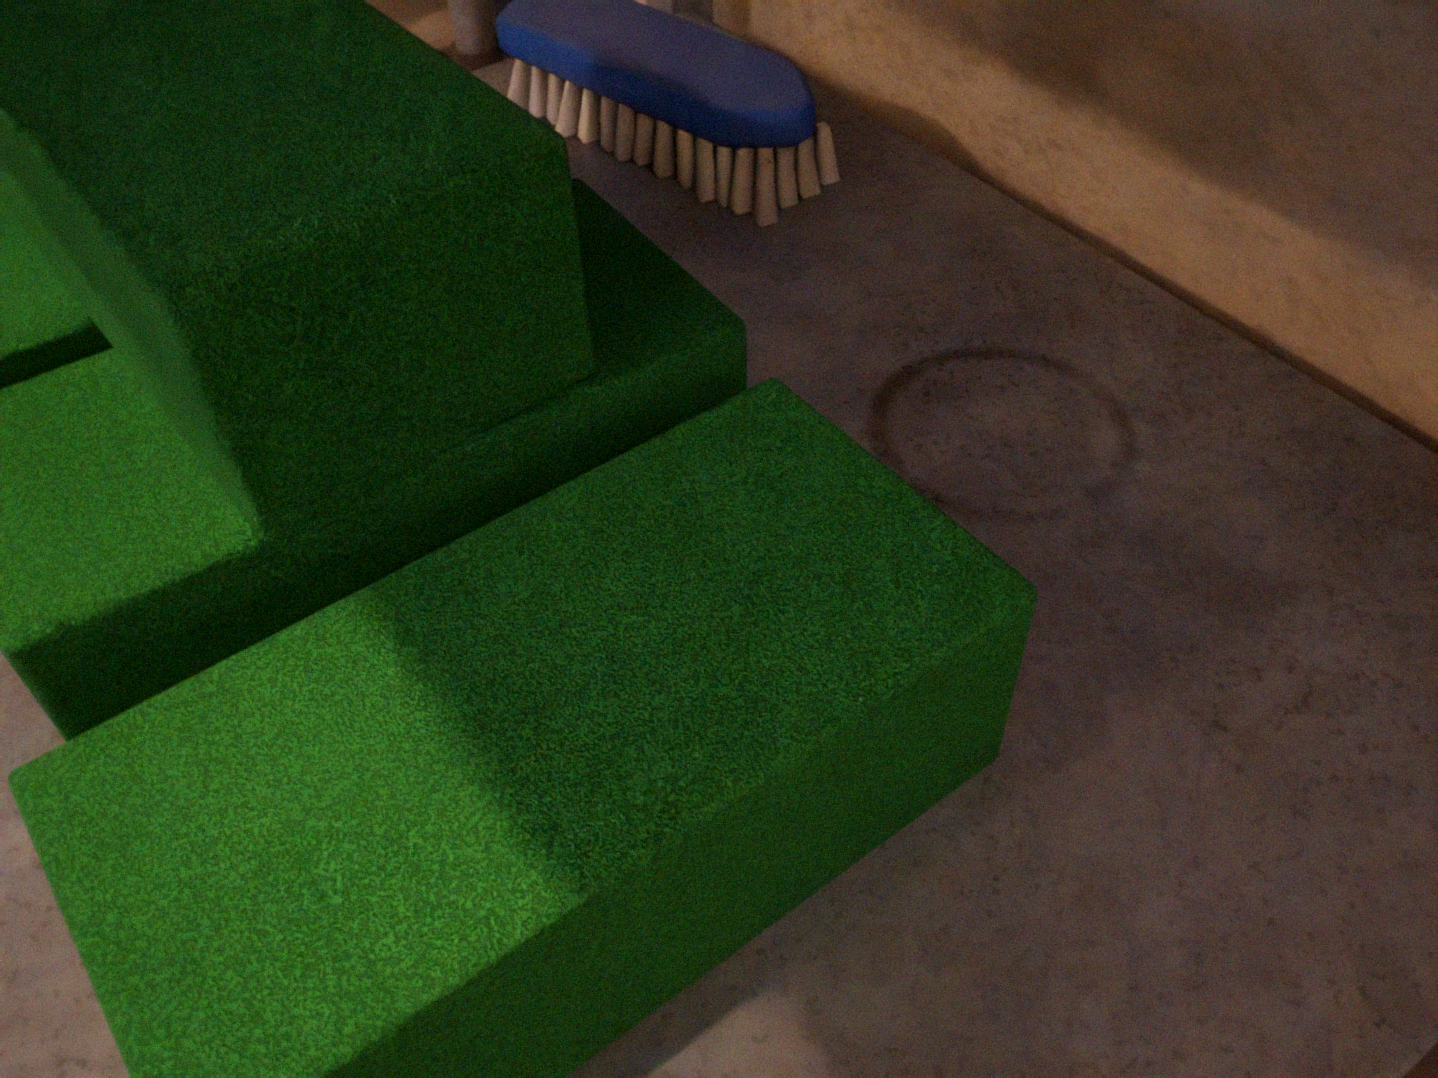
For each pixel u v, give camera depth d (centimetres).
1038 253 55.4
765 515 33.7
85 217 30.5
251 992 25.1
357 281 30.5
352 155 31.7
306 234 29.3
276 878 26.8
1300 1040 31.7
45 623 31.8
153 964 25.5
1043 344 51.0
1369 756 37.3
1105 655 40.2
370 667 30.6
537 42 60.4
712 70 56.9
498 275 33.3
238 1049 24.3
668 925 29.7
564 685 30.1
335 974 25.3
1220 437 47.0
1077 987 32.8
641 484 34.7
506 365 35.3
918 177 59.9
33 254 43.3
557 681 30.1
